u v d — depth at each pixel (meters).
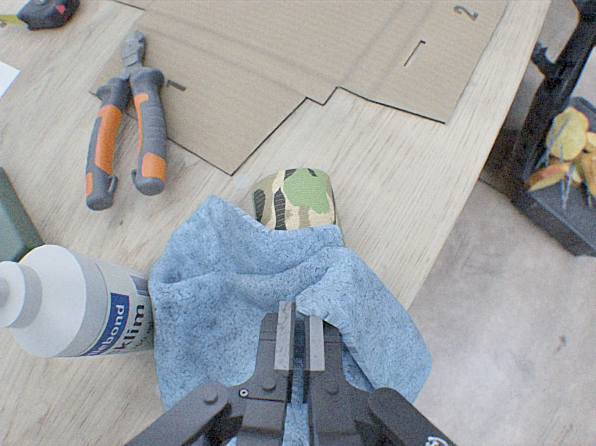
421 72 0.266
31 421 0.219
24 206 0.276
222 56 0.293
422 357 0.205
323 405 0.103
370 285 0.169
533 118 0.725
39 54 0.337
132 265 0.248
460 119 0.254
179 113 0.279
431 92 0.260
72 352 0.144
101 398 0.221
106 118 0.259
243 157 0.260
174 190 0.262
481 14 0.280
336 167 0.253
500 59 0.267
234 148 0.263
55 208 0.271
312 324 0.135
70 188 0.275
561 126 0.879
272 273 0.194
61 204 0.271
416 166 0.247
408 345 0.193
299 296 0.148
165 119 0.279
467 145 0.247
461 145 0.248
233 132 0.268
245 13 0.306
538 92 0.671
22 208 0.268
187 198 0.259
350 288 0.156
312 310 0.136
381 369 0.172
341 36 0.285
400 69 0.269
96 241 0.257
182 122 0.276
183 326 0.192
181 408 0.099
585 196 0.901
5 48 0.355
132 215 0.260
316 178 0.203
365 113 0.263
